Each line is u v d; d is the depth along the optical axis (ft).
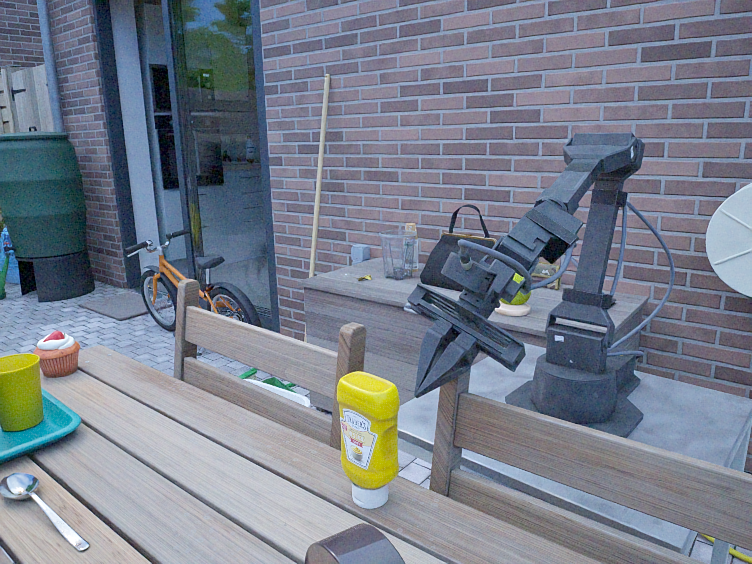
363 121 8.572
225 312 10.204
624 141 2.709
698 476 1.729
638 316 6.295
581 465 1.957
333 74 8.747
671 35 5.801
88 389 3.059
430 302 2.319
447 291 6.779
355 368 2.640
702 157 5.862
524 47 6.800
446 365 2.068
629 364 3.263
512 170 7.233
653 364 6.621
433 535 1.891
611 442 1.891
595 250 2.921
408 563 1.767
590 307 2.871
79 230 13.837
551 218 2.334
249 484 2.193
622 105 6.248
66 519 1.993
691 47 5.712
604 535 1.916
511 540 1.858
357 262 8.999
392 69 8.051
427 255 8.346
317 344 7.523
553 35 6.556
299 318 10.450
